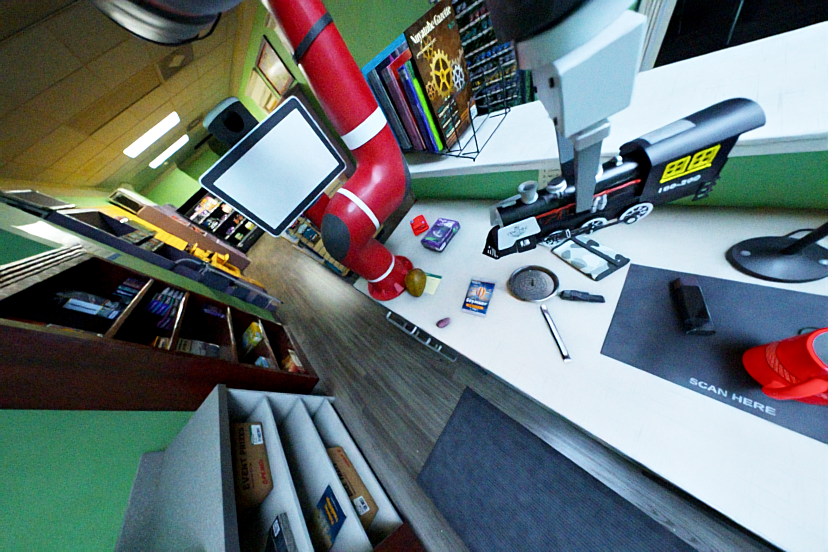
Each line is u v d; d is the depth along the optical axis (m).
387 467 1.165
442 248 0.692
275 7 0.263
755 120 0.135
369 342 1.754
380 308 1.910
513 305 0.484
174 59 2.349
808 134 0.222
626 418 0.301
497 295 0.518
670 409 0.284
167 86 2.656
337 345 1.927
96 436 0.806
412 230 0.854
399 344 1.593
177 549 0.572
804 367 0.208
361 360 1.691
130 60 1.892
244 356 1.828
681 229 0.393
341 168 0.468
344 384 1.643
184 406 1.125
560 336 0.403
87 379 0.835
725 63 0.323
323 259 2.163
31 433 0.700
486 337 0.475
